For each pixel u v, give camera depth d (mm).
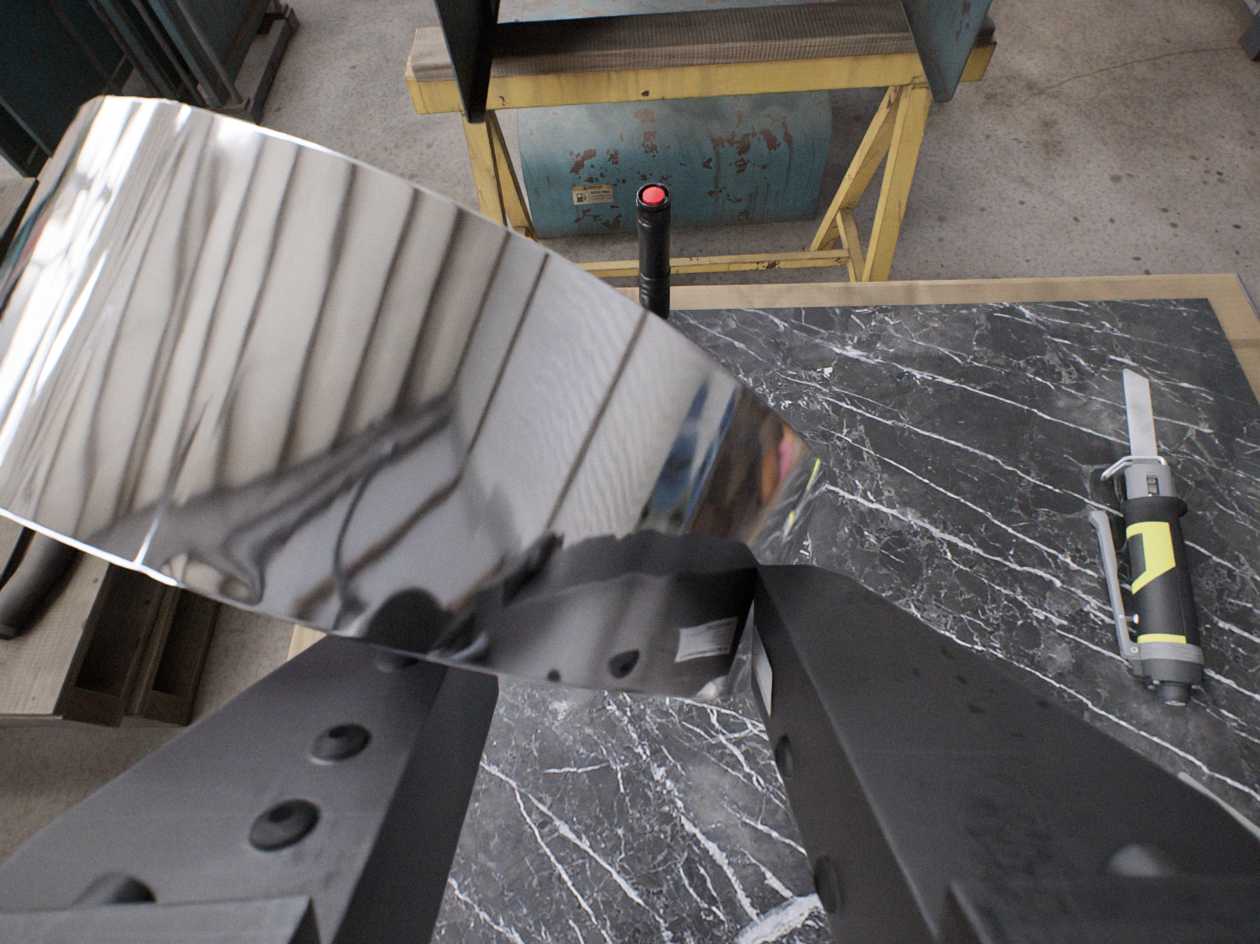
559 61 981
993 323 535
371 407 73
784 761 98
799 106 1542
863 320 542
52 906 58
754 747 403
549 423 81
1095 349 520
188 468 71
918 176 1811
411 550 75
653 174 1608
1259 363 510
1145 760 72
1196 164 1782
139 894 53
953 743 75
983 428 493
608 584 90
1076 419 493
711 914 367
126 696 1130
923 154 1848
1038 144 1844
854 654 92
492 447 78
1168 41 2017
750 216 1733
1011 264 1659
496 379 77
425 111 1061
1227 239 1662
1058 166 1803
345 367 73
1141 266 1637
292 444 71
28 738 1258
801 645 94
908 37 962
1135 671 404
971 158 1832
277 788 70
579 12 1724
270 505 71
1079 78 1960
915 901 56
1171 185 1753
